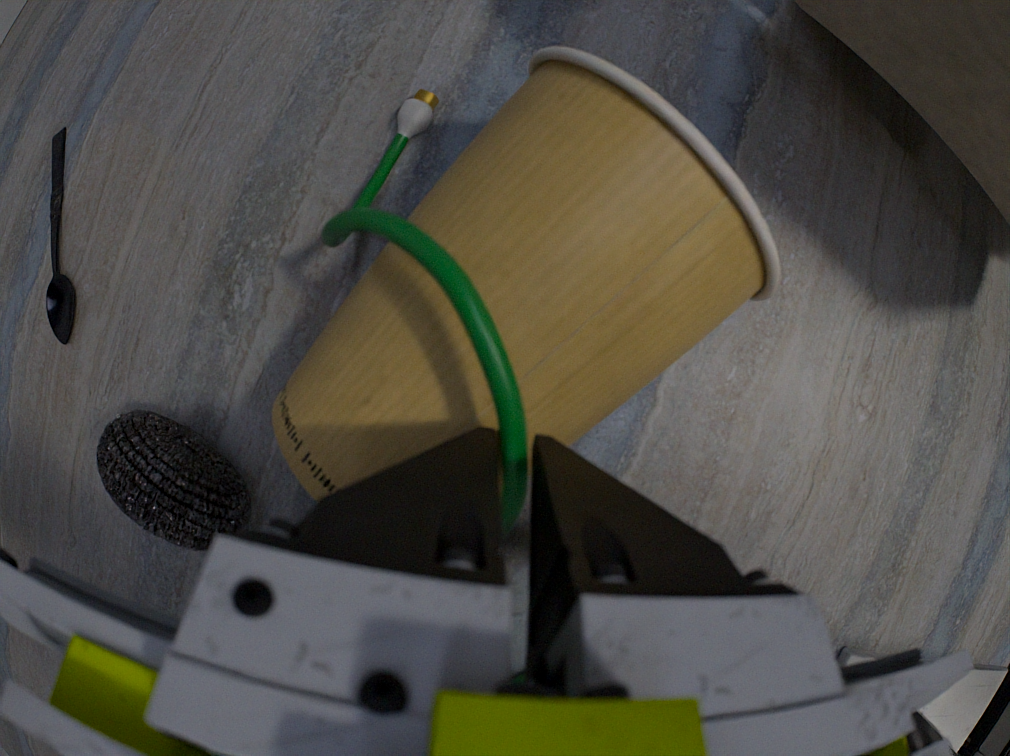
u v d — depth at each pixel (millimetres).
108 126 247
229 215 241
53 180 246
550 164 131
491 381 117
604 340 140
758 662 63
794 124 226
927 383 221
